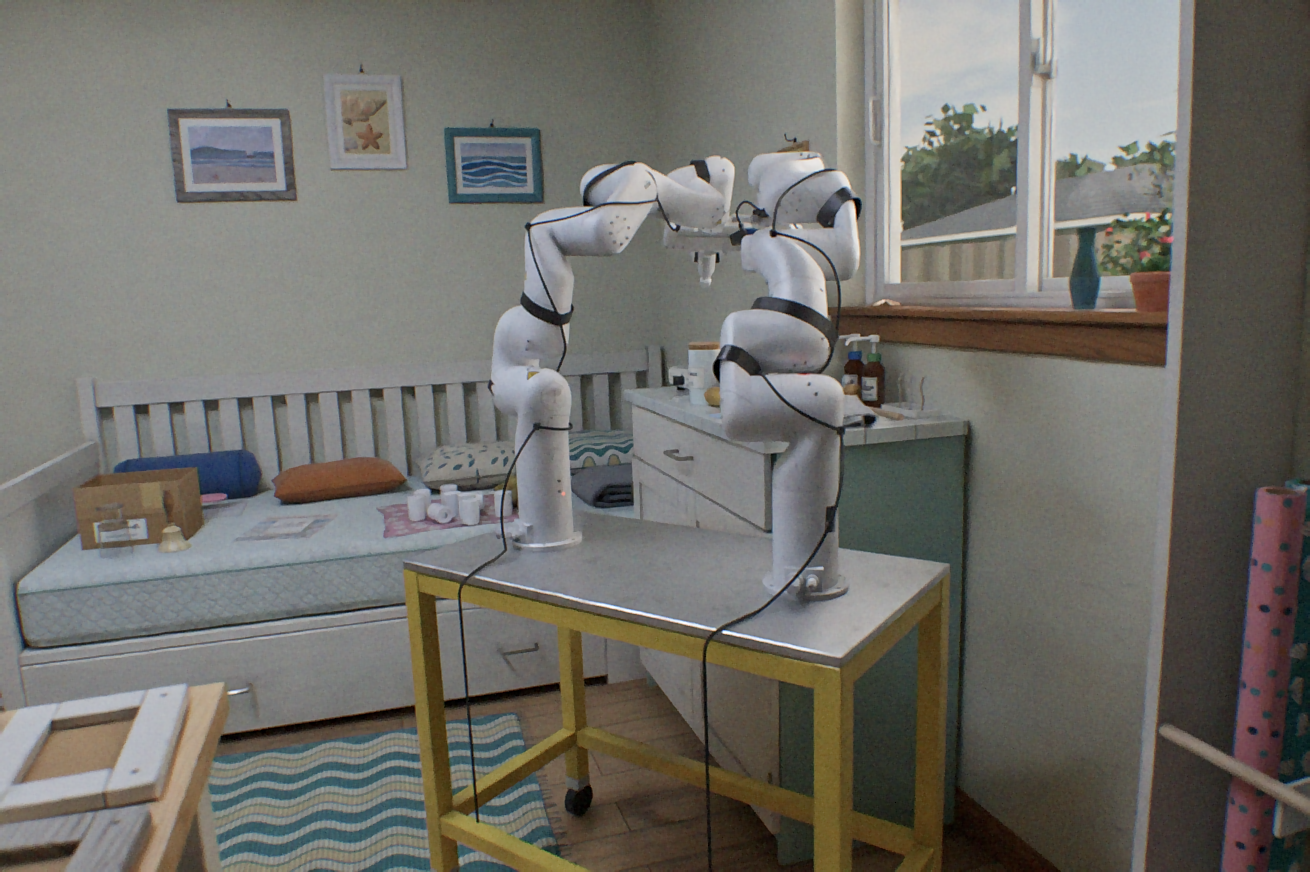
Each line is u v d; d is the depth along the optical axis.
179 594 2.223
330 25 3.005
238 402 3.092
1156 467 1.309
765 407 1.233
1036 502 1.565
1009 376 1.606
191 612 2.238
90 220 2.874
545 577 1.409
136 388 2.940
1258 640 0.999
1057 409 1.497
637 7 3.305
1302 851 1.122
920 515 1.717
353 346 3.180
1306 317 1.069
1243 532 1.094
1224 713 1.132
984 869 1.700
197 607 2.240
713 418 1.843
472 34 3.146
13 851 0.574
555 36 3.232
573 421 3.411
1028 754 1.635
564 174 3.314
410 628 1.548
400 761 2.190
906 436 1.671
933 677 1.405
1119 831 1.429
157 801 0.658
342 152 3.069
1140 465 1.337
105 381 2.956
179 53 2.881
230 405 3.041
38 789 0.647
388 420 3.207
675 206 1.720
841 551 1.487
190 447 3.022
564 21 3.234
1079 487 1.462
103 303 2.921
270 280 3.066
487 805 1.986
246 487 2.919
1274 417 1.082
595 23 3.268
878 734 1.763
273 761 2.205
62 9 2.762
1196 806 1.142
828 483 1.253
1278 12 0.997
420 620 1.529
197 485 2.568
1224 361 1.044
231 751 2.266
